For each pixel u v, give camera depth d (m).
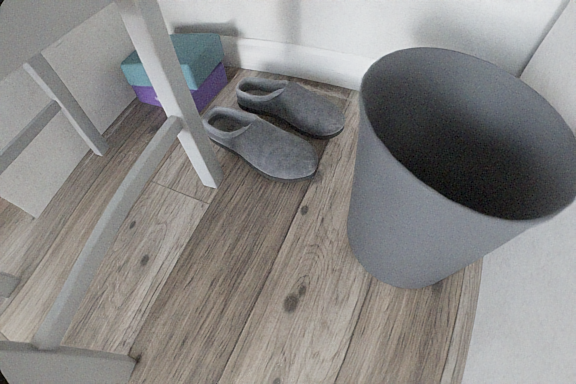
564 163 0.224
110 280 0.450
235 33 0.685
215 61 0.630
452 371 0.344
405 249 0.296
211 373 0.368
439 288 0.419
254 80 0.649
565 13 0.321
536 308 0.248
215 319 0.415
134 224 0.512
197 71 0.574
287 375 0.365
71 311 0.251
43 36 0.167
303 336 0.396
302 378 0.362
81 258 0.270
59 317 0.235
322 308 0.418
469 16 0.428
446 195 0.487
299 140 0.537
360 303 0.418
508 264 0.343
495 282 0.363
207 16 0.662
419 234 0.254
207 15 0.659
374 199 0.288
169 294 0.438
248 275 0.453
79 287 0.261
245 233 0.493
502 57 0.458
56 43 0.458
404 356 0.367
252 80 0.650
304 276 0.447
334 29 0.581
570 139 0.225
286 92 0.577
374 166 0.257
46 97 0.478
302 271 0.452
